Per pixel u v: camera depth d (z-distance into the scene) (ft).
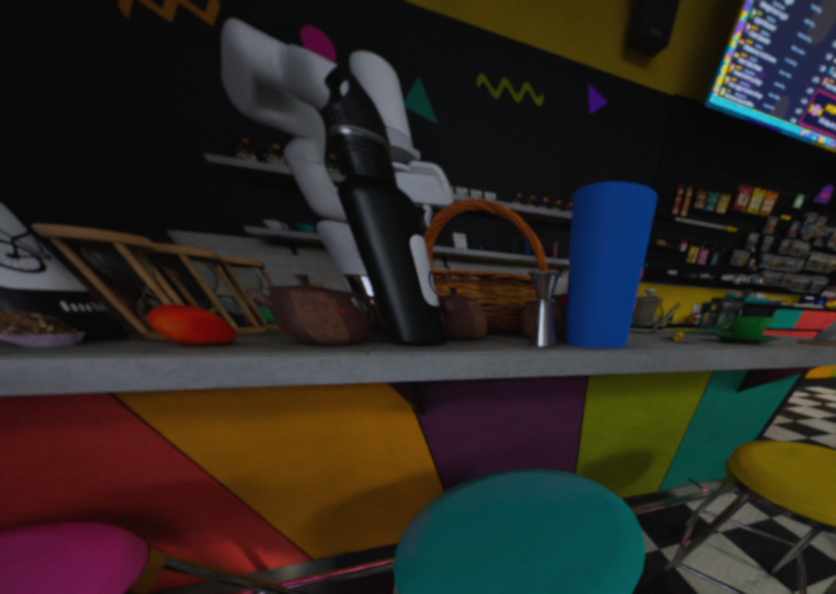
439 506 1.277
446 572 0.962
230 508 1.948
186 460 1.652
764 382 2.578
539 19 4.424
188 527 1.944
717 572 3.050
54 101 3.517
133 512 1.756
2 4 3.227
